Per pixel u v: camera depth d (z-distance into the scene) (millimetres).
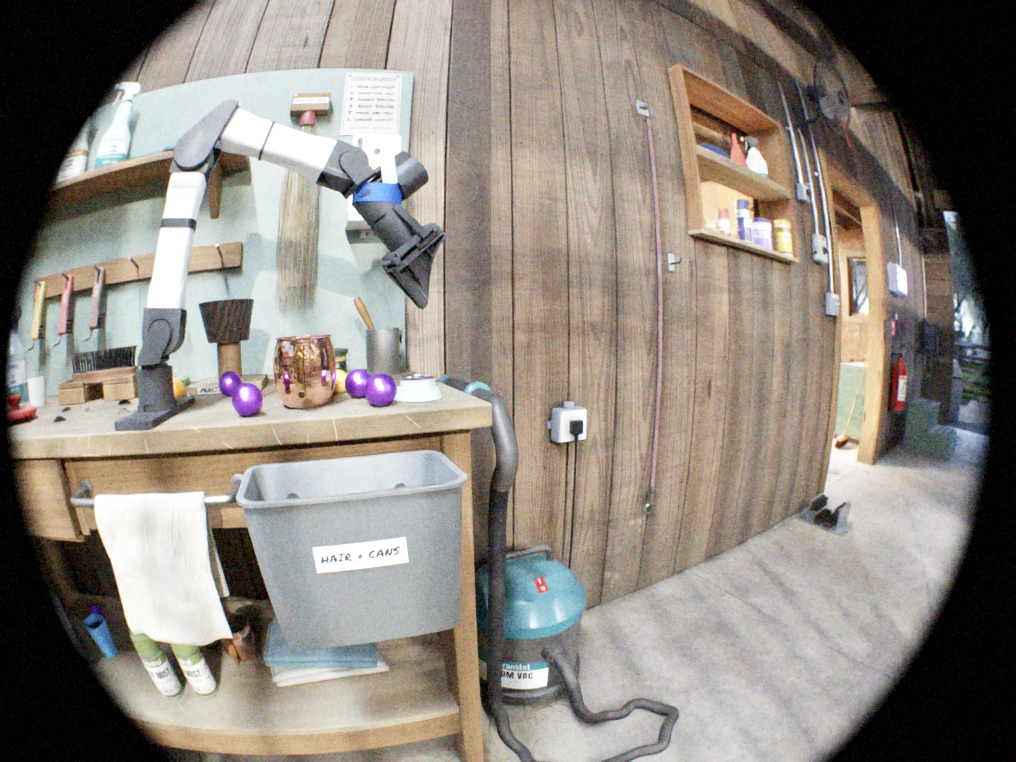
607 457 1394
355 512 431
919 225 3217
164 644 702
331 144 561
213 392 692
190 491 486
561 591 994
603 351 1333
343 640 447
